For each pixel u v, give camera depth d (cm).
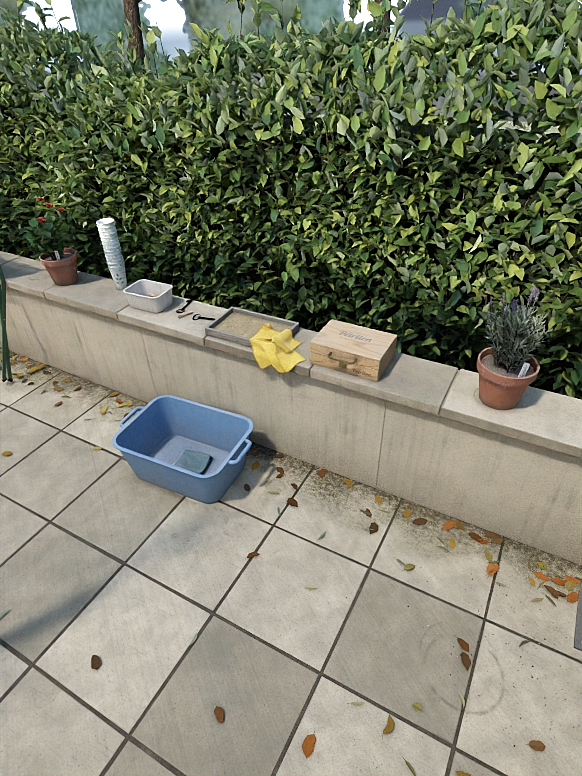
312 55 175.4
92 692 148.8
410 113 159.8
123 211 257.7
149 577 179.4
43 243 233.3
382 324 218.2
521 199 166.7
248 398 218.4
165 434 235.8
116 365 255.5
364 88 165.6
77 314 247.5
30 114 253.1
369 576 177.4
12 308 275.3
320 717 142.2
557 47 140.2
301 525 195.8
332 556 184.3
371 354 176.0
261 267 230.5
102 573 181.0
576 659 153.3
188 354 222.0
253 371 207.2
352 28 174.9
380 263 200.5
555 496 167.8
